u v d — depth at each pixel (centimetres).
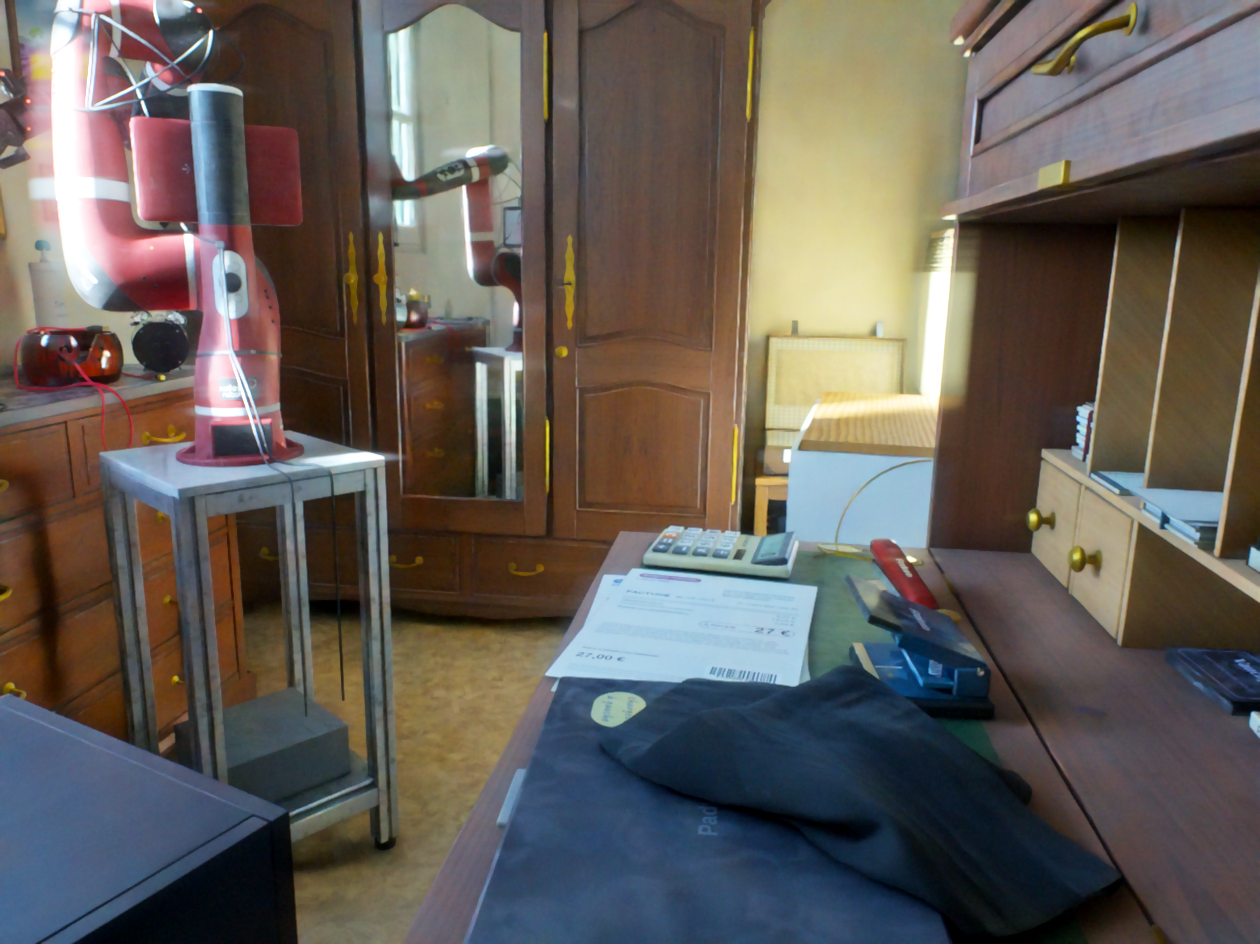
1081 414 110.3
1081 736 71.6
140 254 153.6
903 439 182.3
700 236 249.6
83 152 149.2
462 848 56.6
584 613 95.2
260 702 184.4
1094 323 111.7
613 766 59.3
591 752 61.0
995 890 49.8
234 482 146.2
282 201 160.8
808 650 86.8
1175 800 63.1
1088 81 67.1
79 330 190.9
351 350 269.6
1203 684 79.4
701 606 96.3
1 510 153.4
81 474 171.6
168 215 153.9
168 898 58.8
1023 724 73.4
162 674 198.1
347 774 177.8
